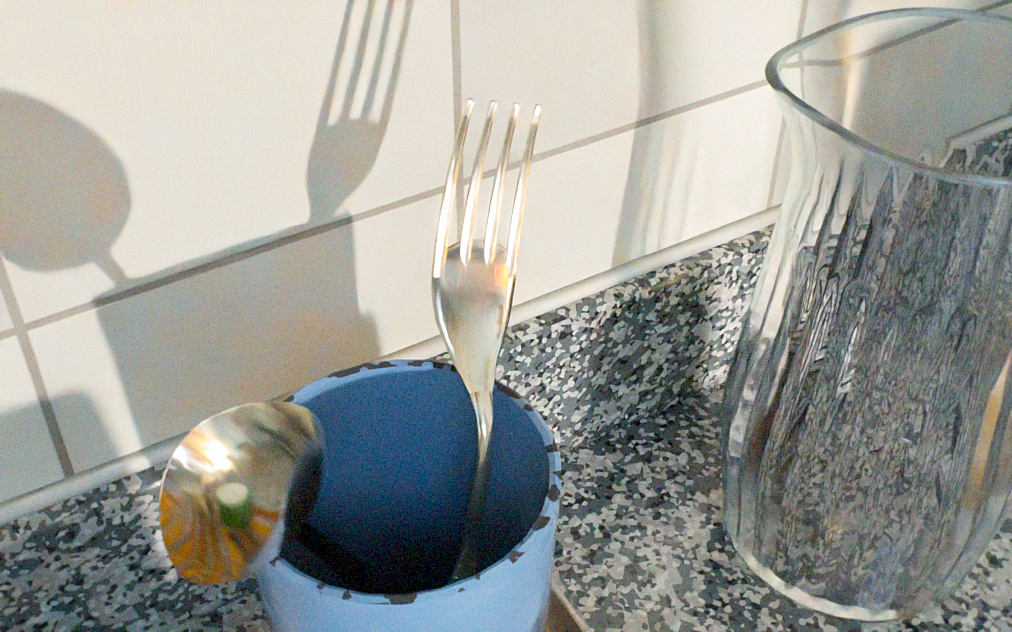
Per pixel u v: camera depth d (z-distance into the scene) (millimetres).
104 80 338
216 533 240
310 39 365
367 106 390
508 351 474
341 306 433
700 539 502
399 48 383
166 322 397
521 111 425
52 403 392
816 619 473
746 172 509
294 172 390
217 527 239
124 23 332
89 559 422
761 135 500
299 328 429
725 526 507
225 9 345
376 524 388
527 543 302
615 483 524
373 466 372
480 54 401
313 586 292
